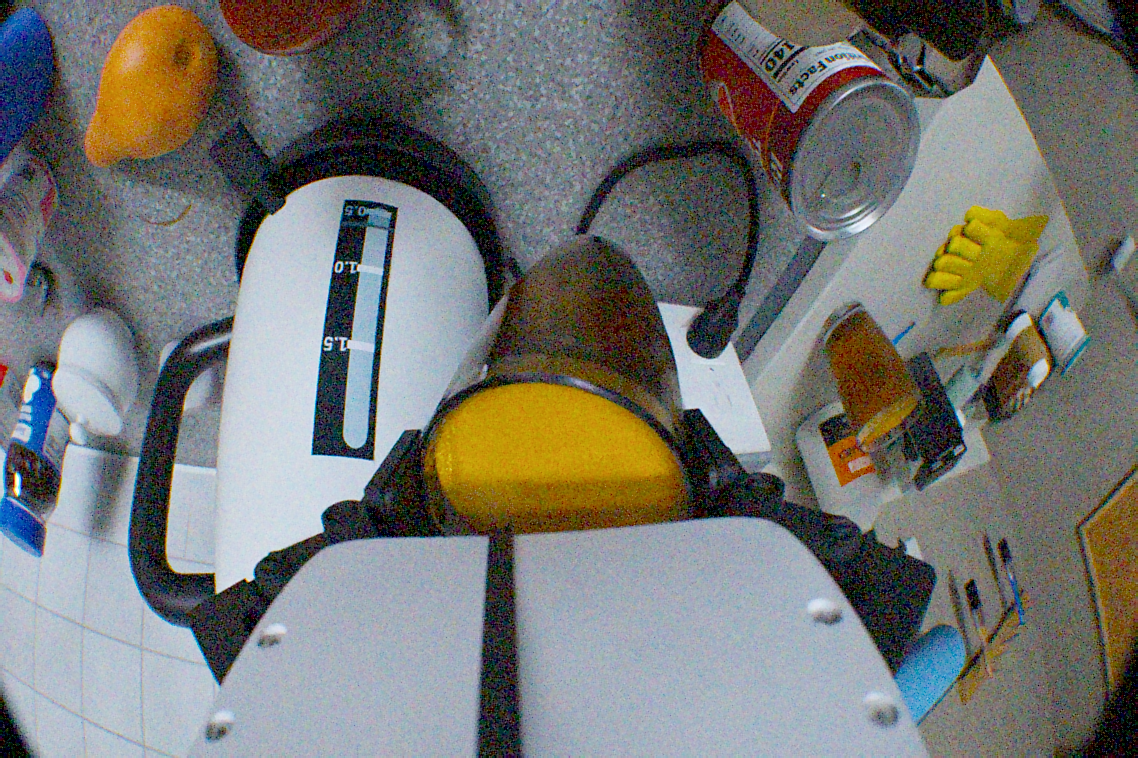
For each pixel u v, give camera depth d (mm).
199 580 156
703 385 322
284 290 179
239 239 231
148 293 258
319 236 192
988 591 710
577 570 70
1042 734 471
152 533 161
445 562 75
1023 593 721
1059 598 640
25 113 101
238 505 139
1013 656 613
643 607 60
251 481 142
